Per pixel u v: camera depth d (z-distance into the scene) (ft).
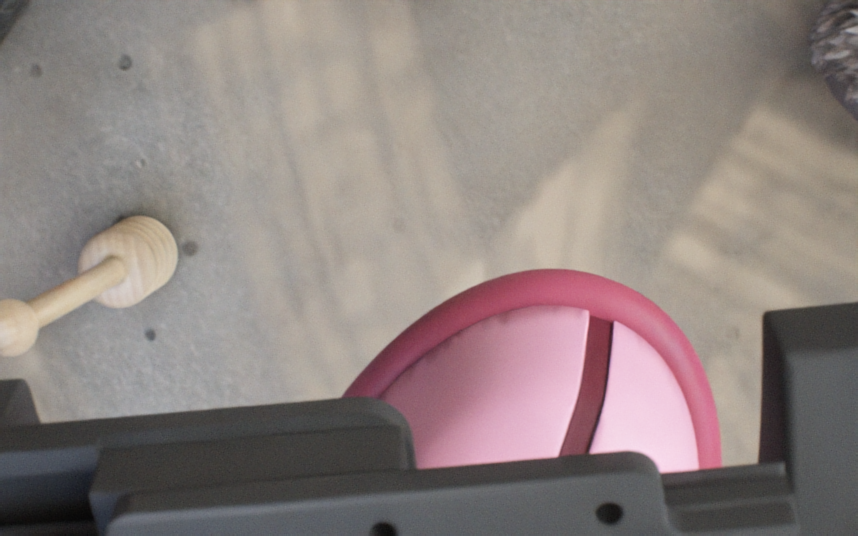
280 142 1.679
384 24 1.650
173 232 1.704
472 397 0.970
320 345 1.705
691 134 1.635
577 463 0.563
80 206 1.711
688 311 1.661
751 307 1.653
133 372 1.731
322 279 1.695
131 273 1.624
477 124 1.655
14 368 1.745
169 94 1.684
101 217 1.710
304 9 1.655
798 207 1.632
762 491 0.578
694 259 1.650
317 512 0.563
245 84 1.674
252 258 1.700
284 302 1.703
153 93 1.685
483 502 0.561
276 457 0.591
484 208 1.667
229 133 1.683
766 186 1.632
